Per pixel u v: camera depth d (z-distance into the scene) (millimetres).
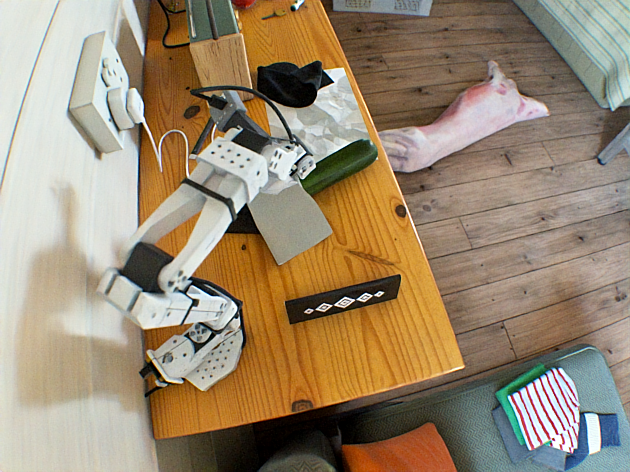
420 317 497
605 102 1736
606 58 1599
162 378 388
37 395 242
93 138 428
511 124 1714
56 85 355
